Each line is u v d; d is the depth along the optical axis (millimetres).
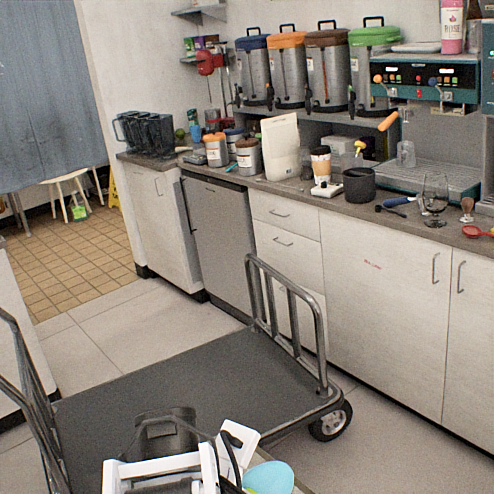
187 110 3440
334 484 1846
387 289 1873
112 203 5079
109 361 2757
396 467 1870
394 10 2118
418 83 1744
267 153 2214
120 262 3908
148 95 3240
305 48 2460
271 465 569
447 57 1647
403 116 1904
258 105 2768
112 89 3084
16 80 2774
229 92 3302
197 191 2742
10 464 2131
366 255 1899
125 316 3169
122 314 3196
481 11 1774
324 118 2366
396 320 1893
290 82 2506
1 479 2054
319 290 2213
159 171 2776
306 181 2194
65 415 1962
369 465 1900
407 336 1875
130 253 4036
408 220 1692
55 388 2430
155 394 2016
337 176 2200
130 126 3224
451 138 1921
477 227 1522
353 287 2025
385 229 1774
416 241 1680
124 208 3420
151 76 3215
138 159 2982
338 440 2040
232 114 3366
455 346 1700
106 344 2912
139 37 3093
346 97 2334
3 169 2858
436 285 1676
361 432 2059
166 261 3214
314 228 2087
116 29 2991
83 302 3408
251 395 1938
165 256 3198
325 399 1861
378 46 2021
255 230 2448
